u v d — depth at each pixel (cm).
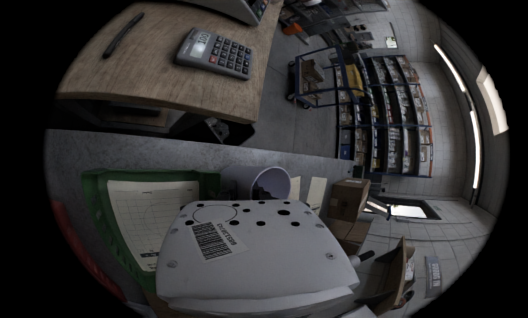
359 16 108.7
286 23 150.3
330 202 66.3
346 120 298.9
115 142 10.7
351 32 319.1
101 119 32.7
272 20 25.8
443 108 156.8
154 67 11.3
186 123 40.1
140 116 52.3
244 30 20.4
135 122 50.6
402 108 210.3
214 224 6.7
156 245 13.4
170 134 68.0
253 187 15.7
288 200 11.4
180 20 9.5
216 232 5.9
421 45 102.0
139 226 12.1
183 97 16.1
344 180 76.2
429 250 38.1
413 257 40.6
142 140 14.0
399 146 248.2
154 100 13.4
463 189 112.1
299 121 198.5
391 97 254.3
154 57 10.5
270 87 151.5
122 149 11.7
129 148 12.5
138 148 13.6
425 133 178.0
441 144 172.0
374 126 270.0
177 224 6.2
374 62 235.7
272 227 6.9
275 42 149.1
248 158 28.4
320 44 273.5
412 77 178.8
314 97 179.2
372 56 240.0
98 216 7.0
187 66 15.1
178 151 18.3
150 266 10.6
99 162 8.7
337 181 72.0
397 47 163.5
